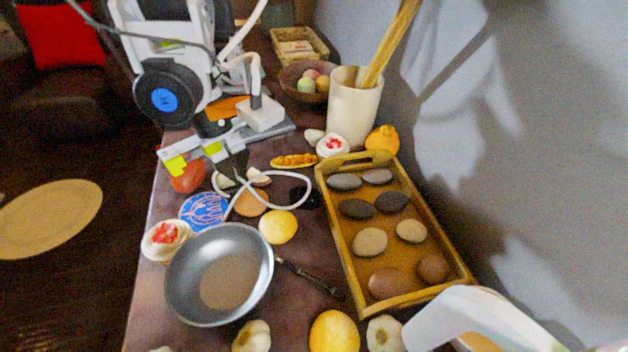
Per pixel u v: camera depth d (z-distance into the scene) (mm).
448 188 443
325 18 885
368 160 550
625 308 240
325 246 409
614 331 251
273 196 473
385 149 499
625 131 219
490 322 152
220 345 314
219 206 444
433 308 195
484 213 378
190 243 357
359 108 480
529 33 277
